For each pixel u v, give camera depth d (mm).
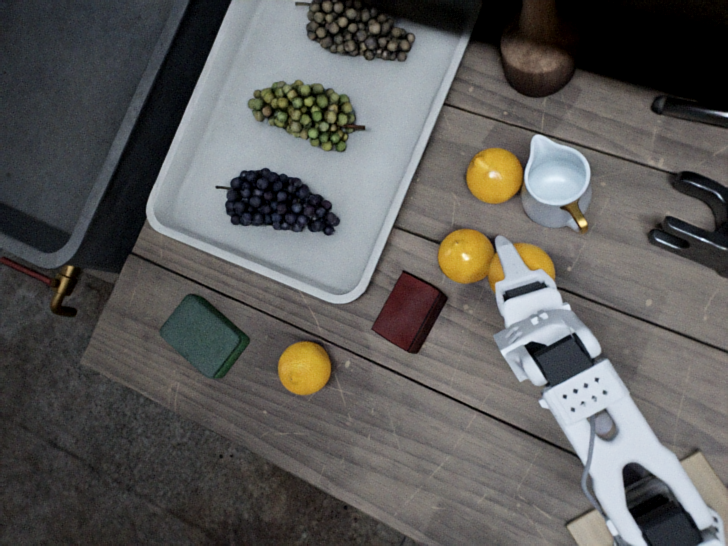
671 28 764
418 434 771
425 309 739
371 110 843
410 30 844
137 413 1762
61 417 1820
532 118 791
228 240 869
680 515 462
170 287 886
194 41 929
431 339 783
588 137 770
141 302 894
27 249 881
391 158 826
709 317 710
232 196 816
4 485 1836
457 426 761
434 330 784
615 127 764
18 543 1799
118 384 1790
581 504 716
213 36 964
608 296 739
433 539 750
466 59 823
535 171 752
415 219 810
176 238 848
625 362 725
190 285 878
